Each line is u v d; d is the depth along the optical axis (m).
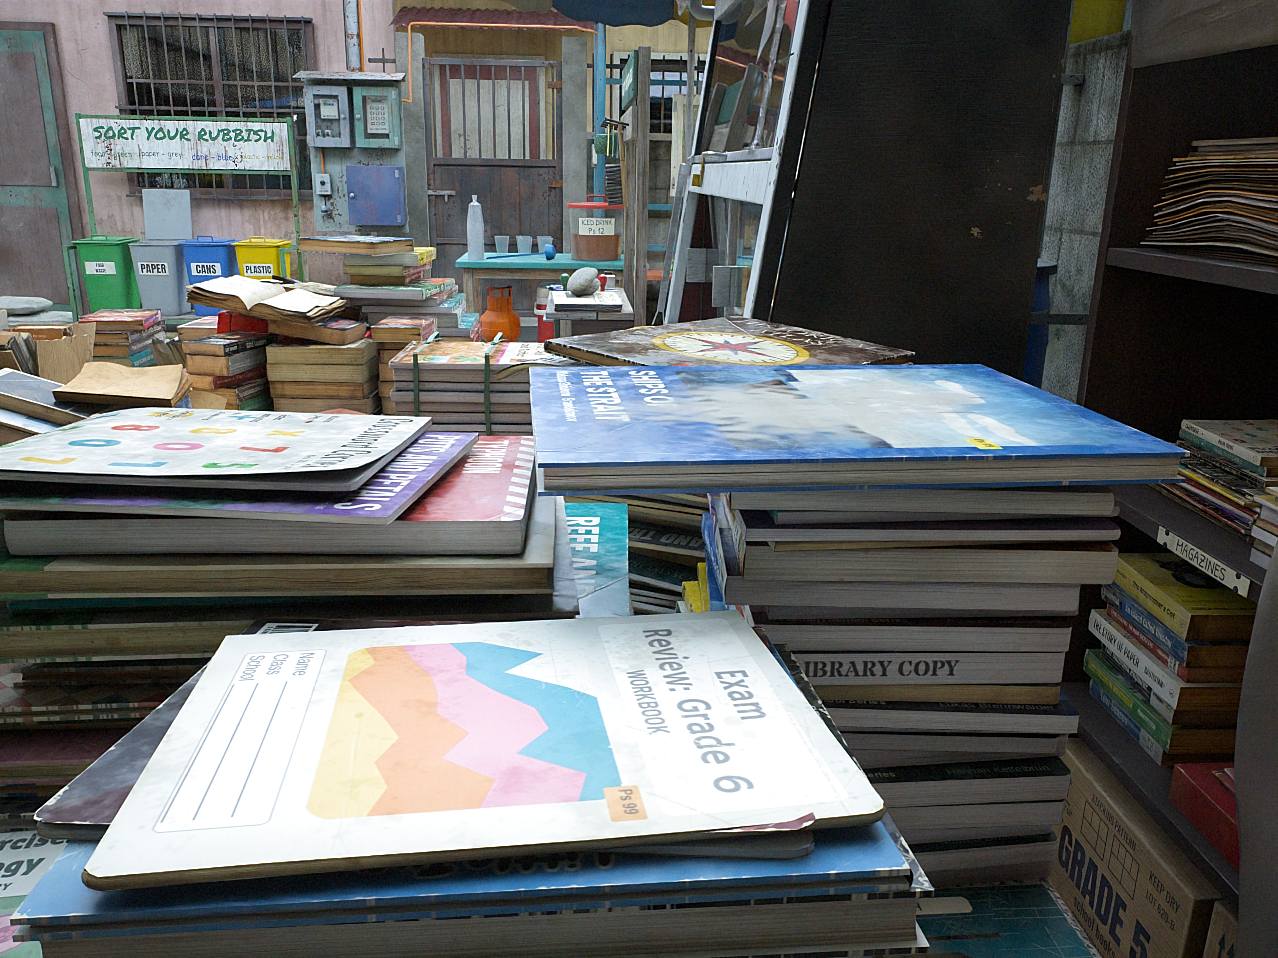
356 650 0.479
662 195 7.730
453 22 8.039
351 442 0.636
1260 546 1.097
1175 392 1.405
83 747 0.569
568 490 0.496
